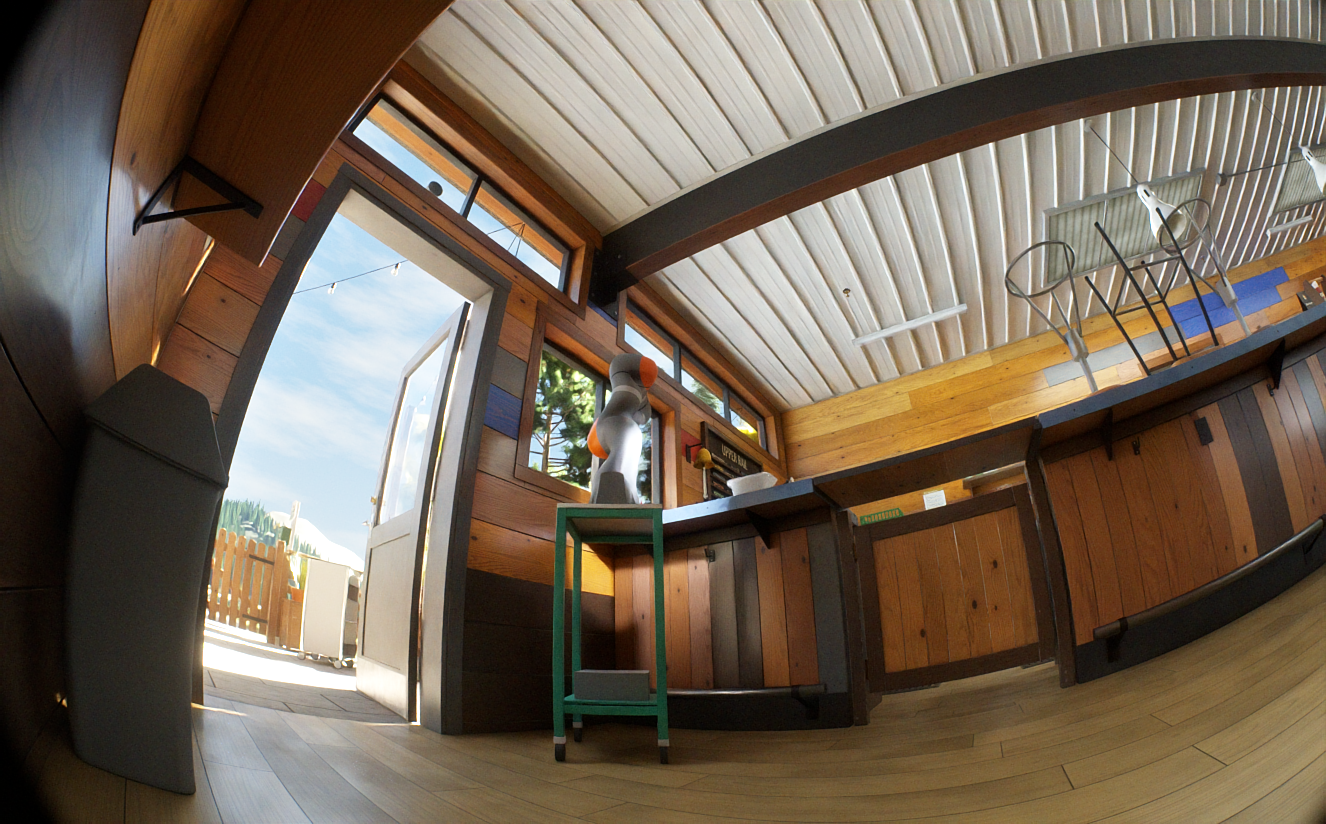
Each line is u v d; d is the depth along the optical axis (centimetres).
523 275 267.0
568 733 184.9
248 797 39.4
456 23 192.8
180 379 97.1
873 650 181.3
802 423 579.6
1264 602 81.7
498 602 194.2
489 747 137.9
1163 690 72.5
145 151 24.6
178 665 37.7
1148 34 148.4
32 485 16.2
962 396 483.7
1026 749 80.7
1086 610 136.5
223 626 317.2
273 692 129.9
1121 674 111.5
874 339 456.4
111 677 24.6
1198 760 30.7
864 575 197.0
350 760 84.1
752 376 527.7
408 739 125.3
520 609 203.1
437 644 163.9
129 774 18.5
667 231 314.3
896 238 350.0
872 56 225.0
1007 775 68.8
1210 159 206.7
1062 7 161.5
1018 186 289.9
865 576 196.6
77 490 28.8
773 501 207.1
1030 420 156.1
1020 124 206.1
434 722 149.3
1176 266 139.1
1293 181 164.5
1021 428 157.8
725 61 234.7
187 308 101.1
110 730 19.6
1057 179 274.8
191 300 102.6
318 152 48.6
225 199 49.4
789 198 271.8
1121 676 108.9
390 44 38.3
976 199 307.3
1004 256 356.1
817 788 94.0
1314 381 84.4
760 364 507.4
